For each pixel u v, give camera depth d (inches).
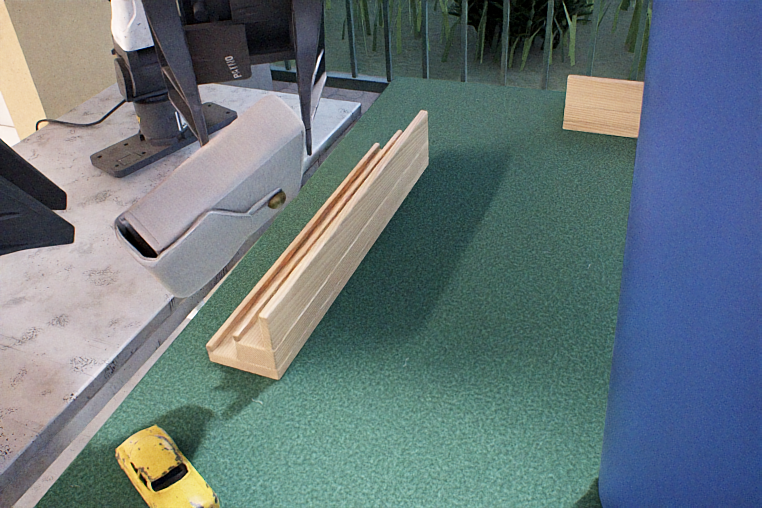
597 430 21.79
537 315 26.01
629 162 34.10
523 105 39.54
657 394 15.08
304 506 20.29
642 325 14.68
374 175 28.98
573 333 25.17
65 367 25.35
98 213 33.32
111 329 26.82
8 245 16.52
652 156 12.81
